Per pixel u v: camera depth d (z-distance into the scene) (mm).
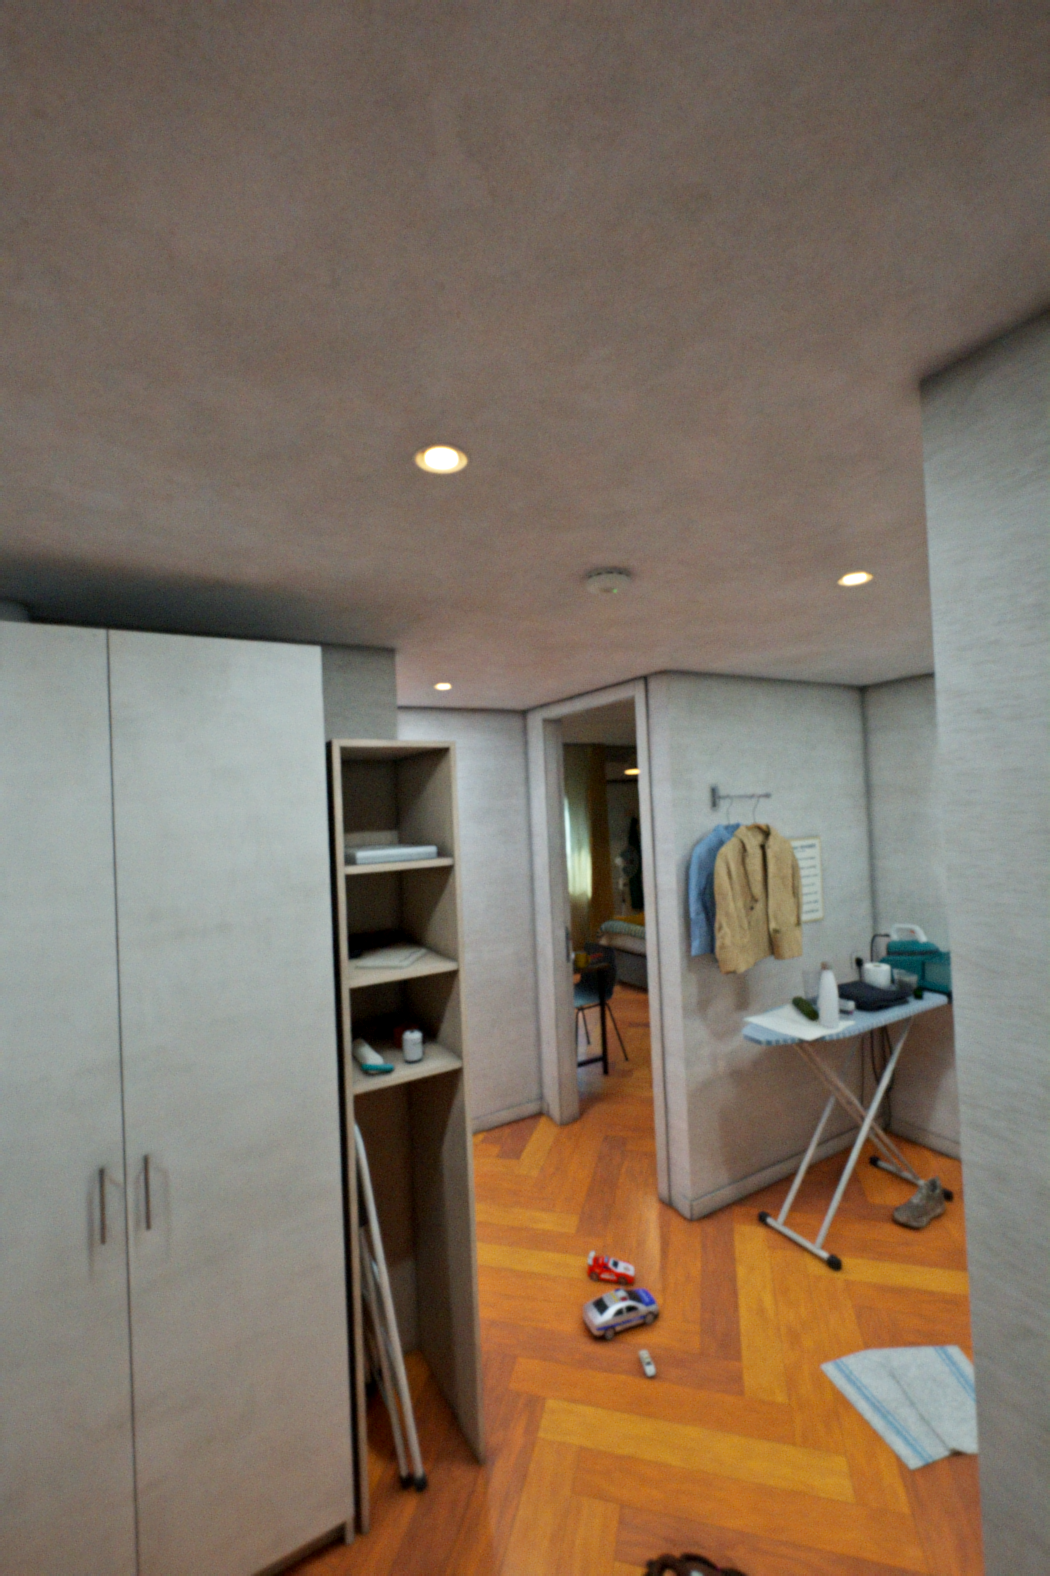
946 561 919
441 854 1999
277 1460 1601
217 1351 1546
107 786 1479
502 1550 1666
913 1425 1941
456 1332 2006
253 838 1626
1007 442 851
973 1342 918
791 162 606
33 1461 1370
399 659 2538
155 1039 1507
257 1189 1601
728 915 2747
